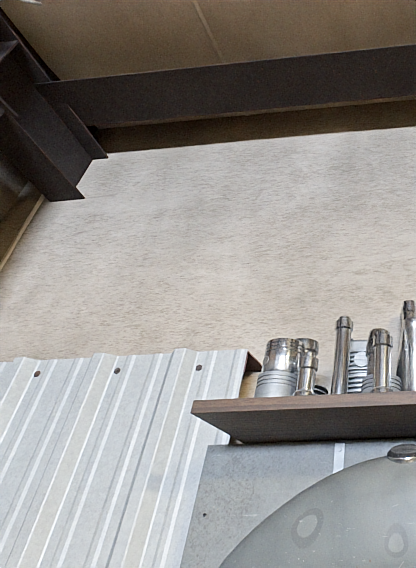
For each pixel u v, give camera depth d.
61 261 1.638
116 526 0.981
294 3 1.687
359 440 0.977
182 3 1.689
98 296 1.526
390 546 0.723
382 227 1.570
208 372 1.168
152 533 0.966
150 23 1.743
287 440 0.987
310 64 1.644
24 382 1.200
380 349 0.888
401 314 1.293
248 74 1.674
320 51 1.847
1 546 0.981
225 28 1.765
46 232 1.735
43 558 0.960
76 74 1.918
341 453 0.963
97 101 1.764
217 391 1.138
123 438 1.093
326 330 1.362
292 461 0.966
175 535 0.959
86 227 1.727
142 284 1.535
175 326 1.425
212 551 0.884
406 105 1.997
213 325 1.412
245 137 1.962
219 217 1.680
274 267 1.515
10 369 1.205
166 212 1.729
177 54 1.847
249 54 1.854
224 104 1.782
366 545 0.729
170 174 1.863
